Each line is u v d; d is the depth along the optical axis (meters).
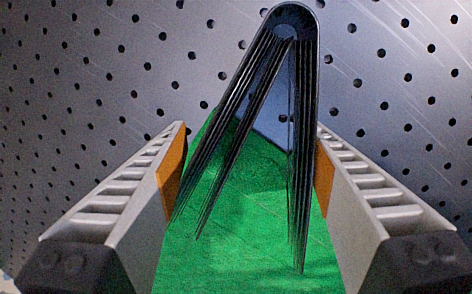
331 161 0.087
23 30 0.194
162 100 0.199
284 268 0.241
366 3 0.150
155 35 0.181
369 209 0.061
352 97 0.175
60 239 0.058
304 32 0.120
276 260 0.238
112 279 0.051
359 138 0.185
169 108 0.201
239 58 0.178
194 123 0.202
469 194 0.185
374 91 0.171
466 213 0.192
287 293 0.255
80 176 0.245
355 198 0.067
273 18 0.104
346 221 0.073
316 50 0.086
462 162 0.177
